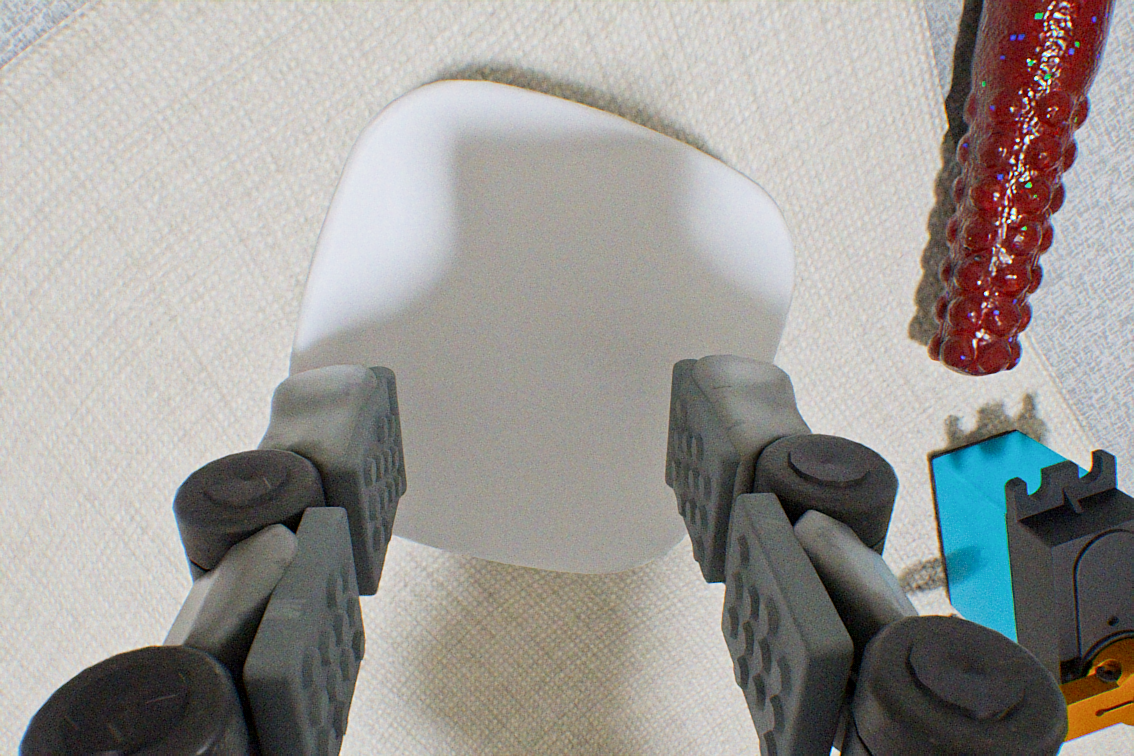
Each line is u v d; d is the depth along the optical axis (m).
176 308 0.152
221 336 0.154
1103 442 0.190
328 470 0.082
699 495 0.092
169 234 0.147
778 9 0.148
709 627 0.192
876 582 0.067
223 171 0.144
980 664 0.057
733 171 0.110
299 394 0.092
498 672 0.188
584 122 0.105
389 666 0.183
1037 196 0.143
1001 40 0.141
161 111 0.140
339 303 0.108
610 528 0.126
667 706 0.198
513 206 0.107
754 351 0.119
